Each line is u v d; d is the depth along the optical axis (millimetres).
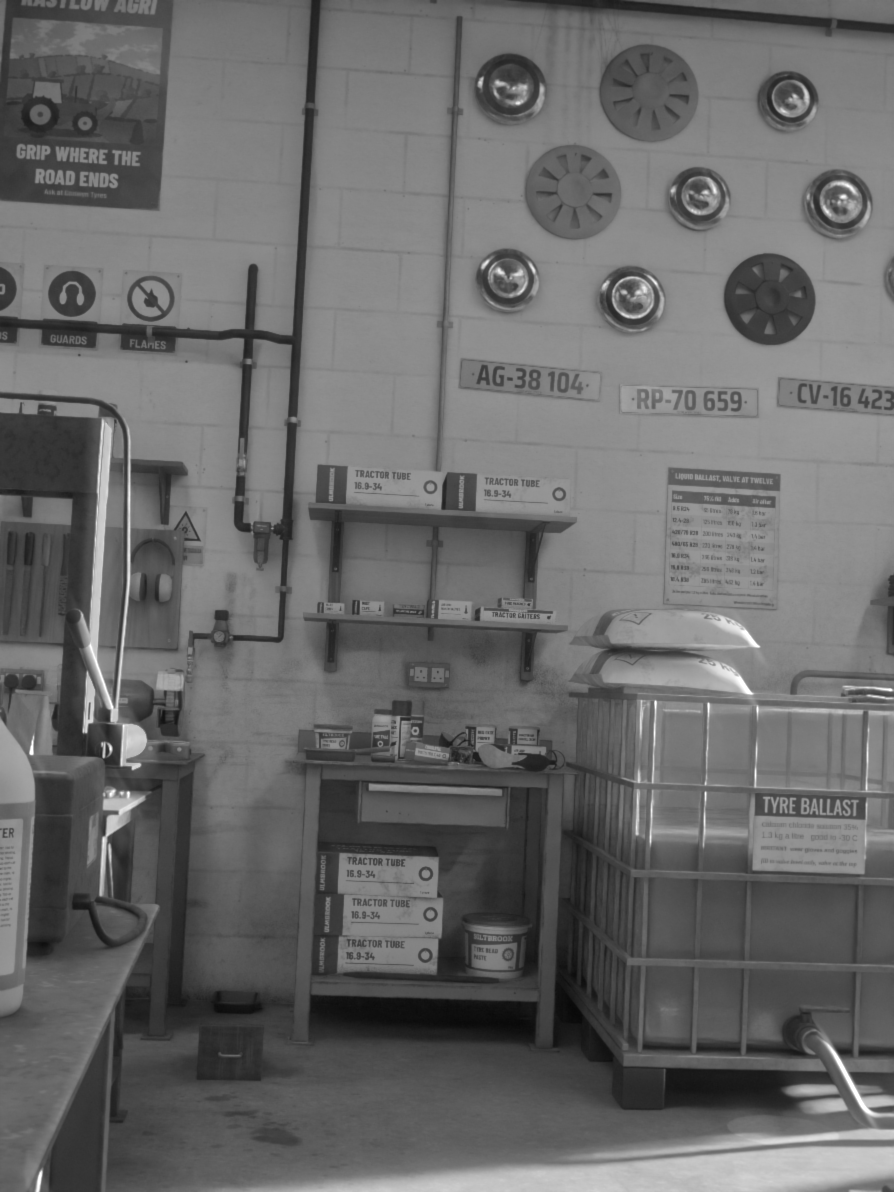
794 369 5513
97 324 5259
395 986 4675
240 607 5295
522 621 5104
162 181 5374
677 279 5500
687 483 5448
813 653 5448
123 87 5381
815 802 4140
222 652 5280
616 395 5453
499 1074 4370
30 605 5219
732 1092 4279
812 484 5489
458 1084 4236
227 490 5319
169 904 4634
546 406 5430
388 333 5402
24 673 5176
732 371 5494
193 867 5223
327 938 4756
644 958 4085
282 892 5242
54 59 5368
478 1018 5122
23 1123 748
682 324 5490
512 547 5386
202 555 5294
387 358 5396
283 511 5270
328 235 5408
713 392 5479
